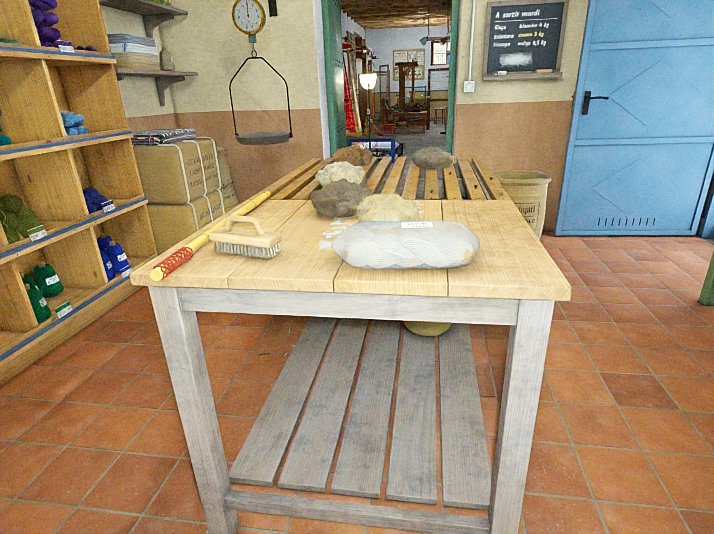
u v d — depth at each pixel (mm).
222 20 3352
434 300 824
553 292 751
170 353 963
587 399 1690
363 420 1371
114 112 2566
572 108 3100
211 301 903
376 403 1443
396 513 1091
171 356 966
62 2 2368
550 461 1422
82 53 2209
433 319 840
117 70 2579
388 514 1090
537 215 3169
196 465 1093
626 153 3157
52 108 2102
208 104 3622
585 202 3323
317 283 815
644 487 1320
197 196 3012
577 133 3138
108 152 2672
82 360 2065
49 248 2429
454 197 1358
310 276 827
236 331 2264
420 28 13616
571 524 1219
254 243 904
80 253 2410
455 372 1582
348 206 1140
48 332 2056
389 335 1832
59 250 2424
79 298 2372
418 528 1081
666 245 3187
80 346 2182
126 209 2564
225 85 3540
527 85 3208
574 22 3013
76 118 2299
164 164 2757
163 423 1651
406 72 11484
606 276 2727
